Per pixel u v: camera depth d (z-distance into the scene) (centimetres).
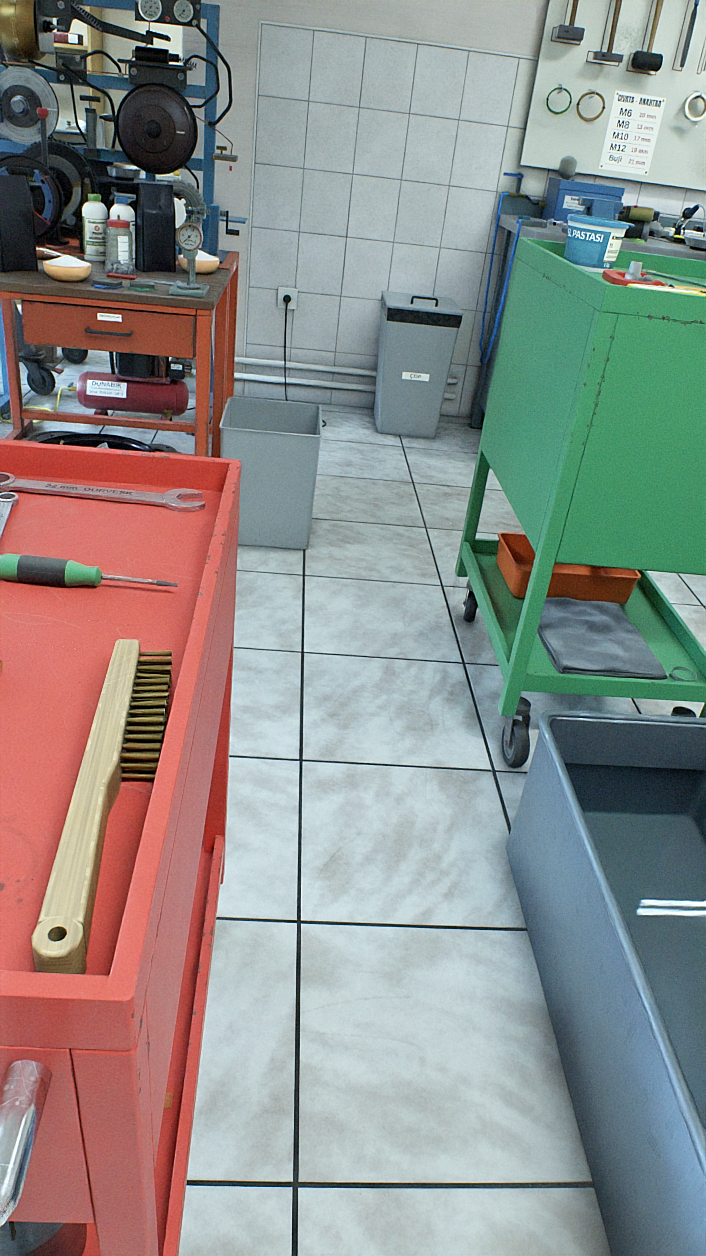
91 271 226.8
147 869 41.2
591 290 130.3
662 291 124.8
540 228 296.8
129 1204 44.7
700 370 131.3
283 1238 94.7
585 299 132.8
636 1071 94.2
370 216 342.0
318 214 340.8
